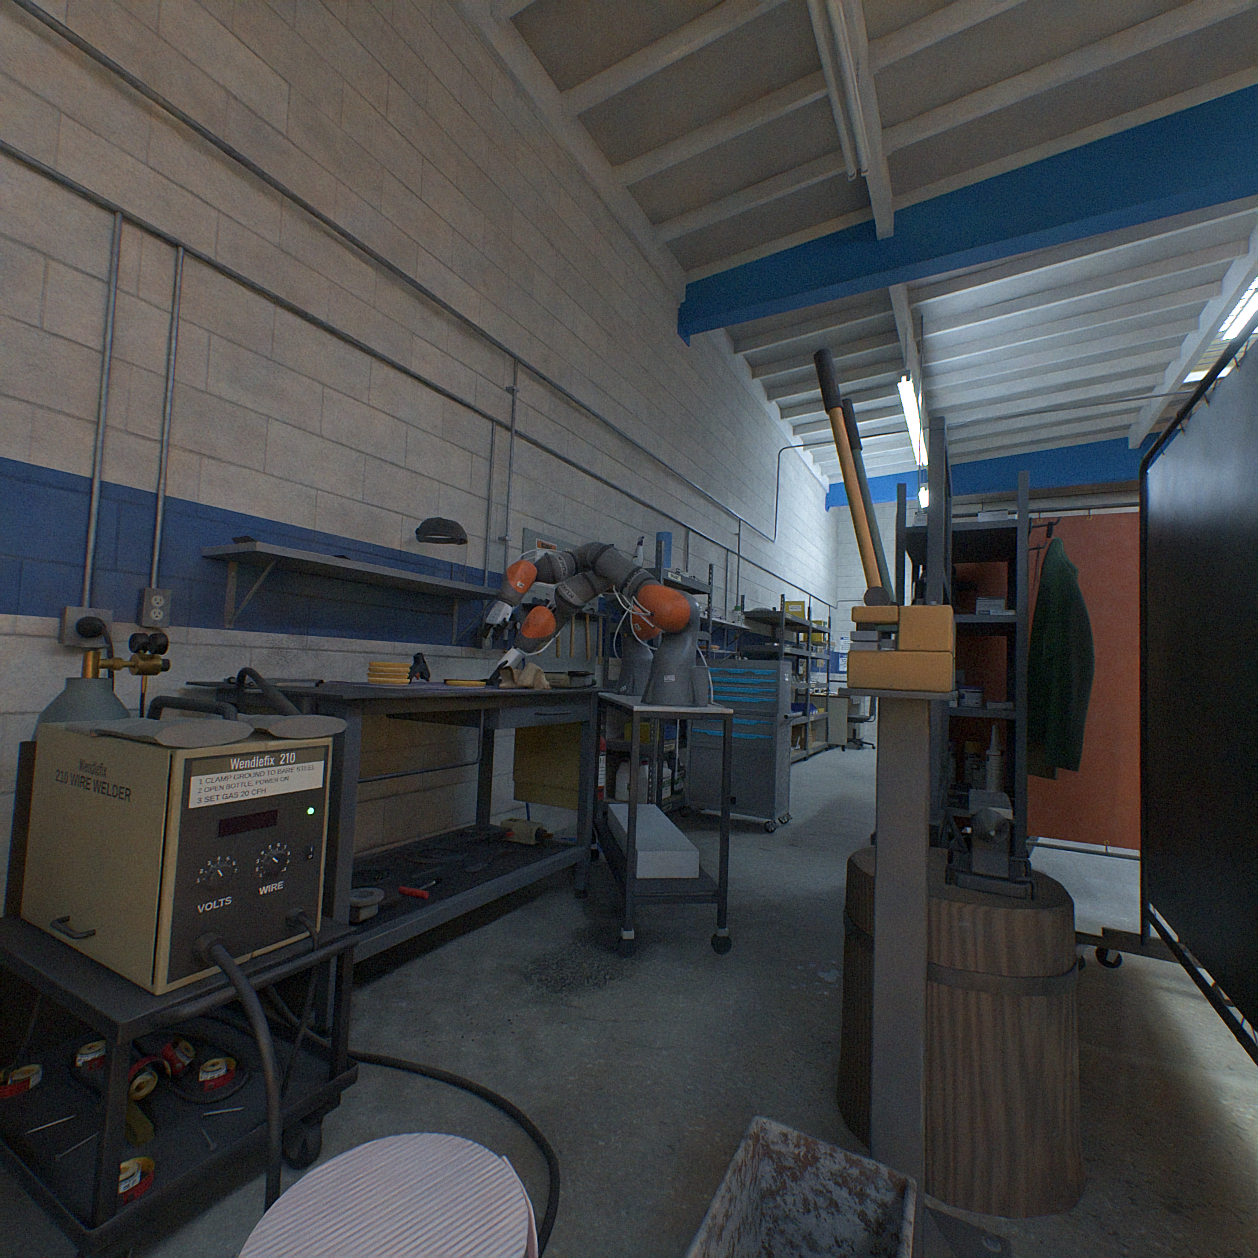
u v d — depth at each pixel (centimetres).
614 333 428.8
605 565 253.4
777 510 770.0
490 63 317.4
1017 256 506.4
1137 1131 142.0
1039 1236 113.9
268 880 111.5
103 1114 90.1
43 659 167.2
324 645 239.2
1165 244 494.5
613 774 434.0
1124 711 284.0
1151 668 207.3
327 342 239.1
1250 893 132.7
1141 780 214.5
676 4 317.8
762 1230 90.5
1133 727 282.2
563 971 203.8
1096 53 337.7
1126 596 286.4
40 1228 107.5
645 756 476.5
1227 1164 133.4
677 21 325.9
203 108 200.4
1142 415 785.6
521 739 307.5
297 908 115.7
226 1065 124.1
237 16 209.4
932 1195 121.4
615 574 252.3
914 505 1088.2
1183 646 177.2
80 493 173.7
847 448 106.8
